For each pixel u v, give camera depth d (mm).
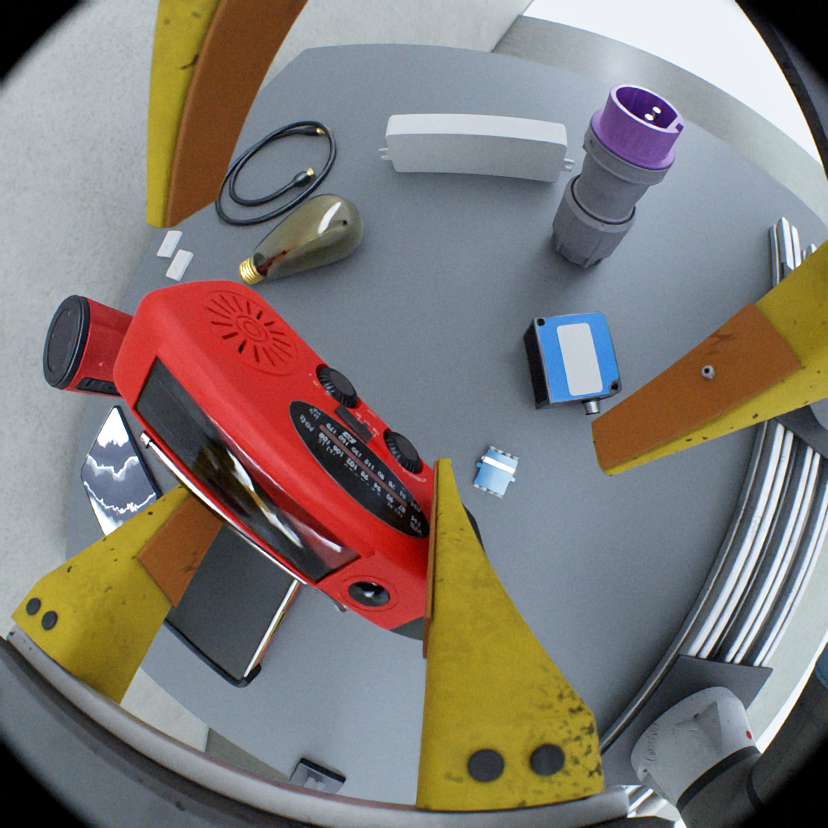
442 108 305
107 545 52
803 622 714
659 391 61
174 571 63
